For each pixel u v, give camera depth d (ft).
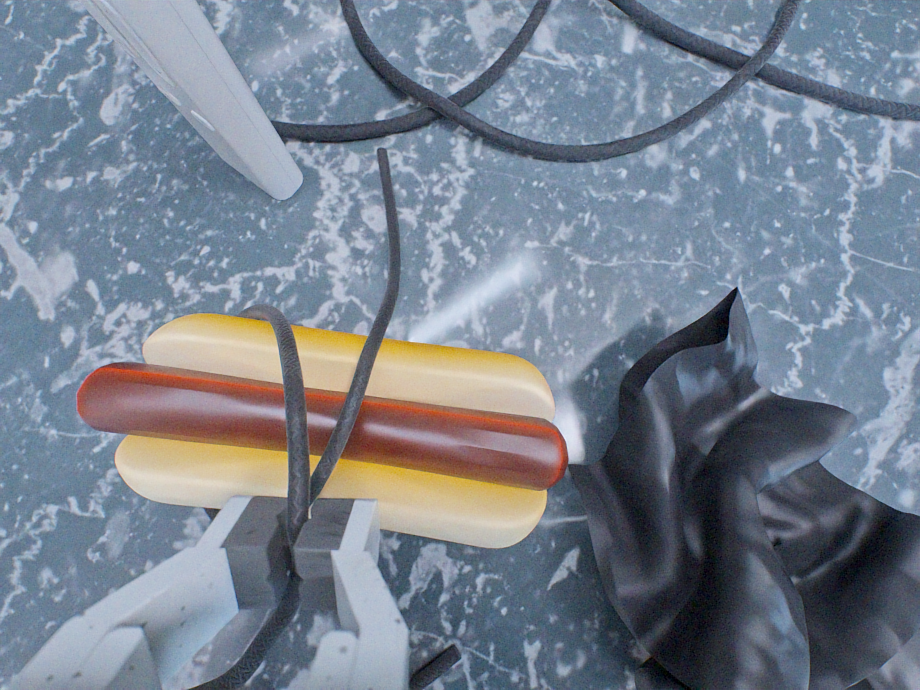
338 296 0.581
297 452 0.314
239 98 0.423
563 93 0.640
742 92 0.649
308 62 0.636
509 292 0.588
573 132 0.630
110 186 0.596
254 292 0.578
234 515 0.303
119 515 0.529
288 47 0.639
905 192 0.630
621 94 0.643
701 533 0.480
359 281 0.585
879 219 0.622
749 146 0.635
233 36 0.639
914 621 0.428
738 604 0.385
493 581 0.529
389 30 0.649
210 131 0.480
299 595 0.293
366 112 0.626
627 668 0.517
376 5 0.655
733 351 0.473
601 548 0.471
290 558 0.326
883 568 0.454
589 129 0.632
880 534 0.493
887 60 0.665
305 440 0.321
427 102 0.593
